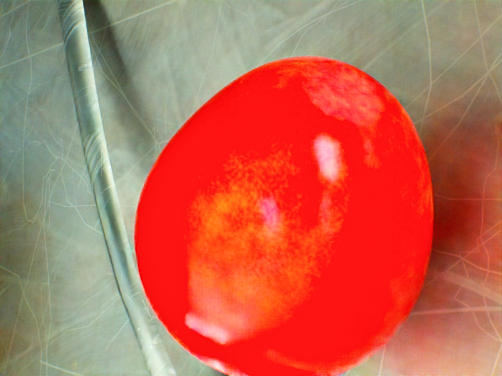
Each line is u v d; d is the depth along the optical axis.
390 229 0.184
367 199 0.181
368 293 0.186
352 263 0.182
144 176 0.290
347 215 0.180
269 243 0.180
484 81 0.216
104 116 0.311
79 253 0.305
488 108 0.214
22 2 0.362
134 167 0.295
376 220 0.182
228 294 0.185
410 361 0.214
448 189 0.216
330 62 0.192
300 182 0.179
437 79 0.225
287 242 0.180
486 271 0.206
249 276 0.183
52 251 0.315
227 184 0.183
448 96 0.222
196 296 0.188
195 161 0.188
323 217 0.179
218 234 0.183
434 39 0.228
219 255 0.184
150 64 0.300
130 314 0.261
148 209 0.197
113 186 0.280
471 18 0.222
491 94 0.214
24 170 0.336
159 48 0.298
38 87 0.341
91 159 0.289
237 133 0.184
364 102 0.187
